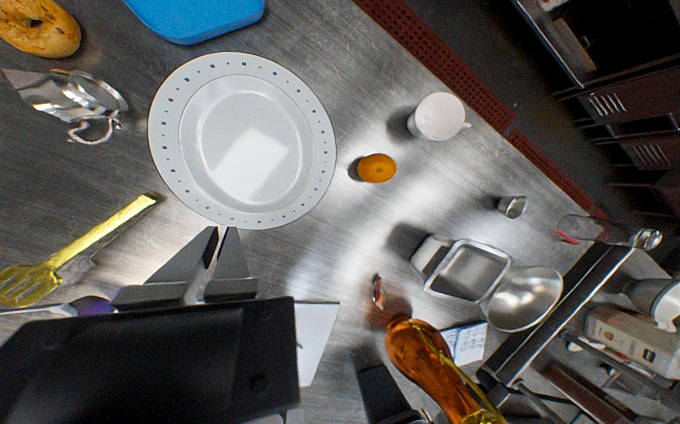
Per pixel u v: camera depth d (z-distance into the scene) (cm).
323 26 31.5
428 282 36.5
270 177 34.0
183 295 9.4
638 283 62.7
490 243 51.9
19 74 21.8
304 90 30.7
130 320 7.1
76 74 23.0
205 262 12.5
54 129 26.8
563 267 62.1
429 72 37.3
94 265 31.2
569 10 110.2
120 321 7.1
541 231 55.6
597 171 183.0
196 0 27.0
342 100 34.8
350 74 34.1
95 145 28.2
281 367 7.6
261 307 9.3
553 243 58.1
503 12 125.7
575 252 61.8
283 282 40.3
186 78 26.9
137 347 6.0
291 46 31.1
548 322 65.6
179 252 11.6
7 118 25.5
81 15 24.9
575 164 173.9
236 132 31.2
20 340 6.4
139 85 27.8
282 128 32.6
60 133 27.0
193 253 11.8
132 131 28.8
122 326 6.6
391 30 111.4
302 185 34.5
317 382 48.8
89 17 25.1
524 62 137.8
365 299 46.3
